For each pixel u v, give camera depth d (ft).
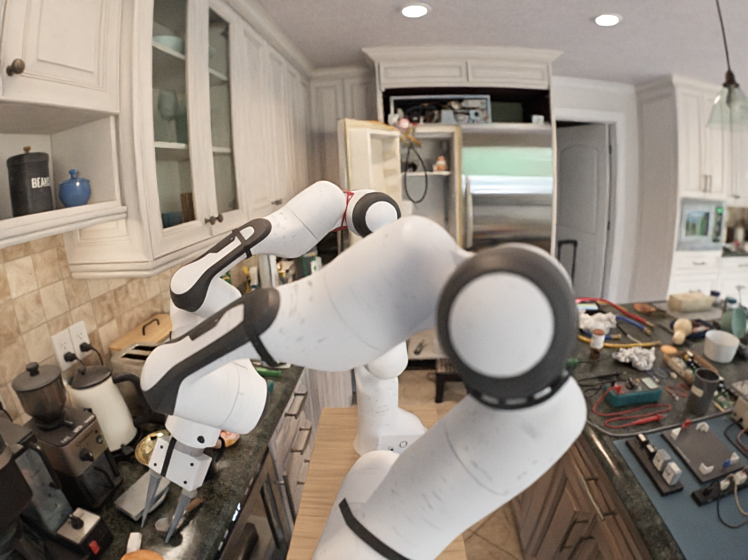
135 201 2.951
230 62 4.641
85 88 2.290
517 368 0.719
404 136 8.096
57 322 3.005
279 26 5.919
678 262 8.119
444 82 7.670
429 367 9.703
